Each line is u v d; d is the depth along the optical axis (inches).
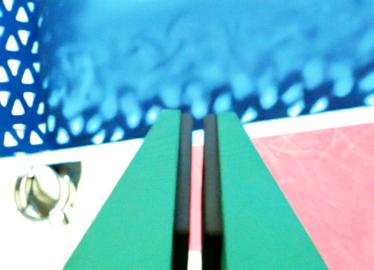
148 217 3.09
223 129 4.04
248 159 3.67
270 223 3.07
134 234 2.96
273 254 2.84
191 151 3.87
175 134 3.96
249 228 3.03
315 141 13.77
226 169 3.56
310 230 13.74
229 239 2.94
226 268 2.81
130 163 3.60
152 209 3.16
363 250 13.31
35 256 16.41
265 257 2.82
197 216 14.73
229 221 3.08
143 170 3.53
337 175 13.56
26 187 16.35
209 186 3.53
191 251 14.76
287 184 13.96
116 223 3.04
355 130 13.46
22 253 16.57
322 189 13.67
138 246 2.87
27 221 16.54
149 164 3.59
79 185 15.99
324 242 13.62
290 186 13.94
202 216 3.70
